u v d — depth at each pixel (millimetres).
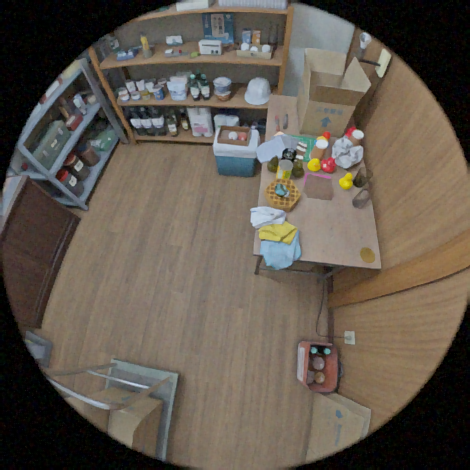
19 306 1309
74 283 1698
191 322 1572
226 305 1622
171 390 1227
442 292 614
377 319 978
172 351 1486
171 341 1516
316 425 1192
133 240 1861
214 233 1879
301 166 1119
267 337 1522
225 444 1224
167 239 1861
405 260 839
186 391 1374
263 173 1195
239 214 1957
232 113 2137
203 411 1319
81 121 1789
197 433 1256
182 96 1821
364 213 1079
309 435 1231
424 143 755
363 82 1028
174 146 2338
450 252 588
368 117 1257
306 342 1335
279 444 1216
